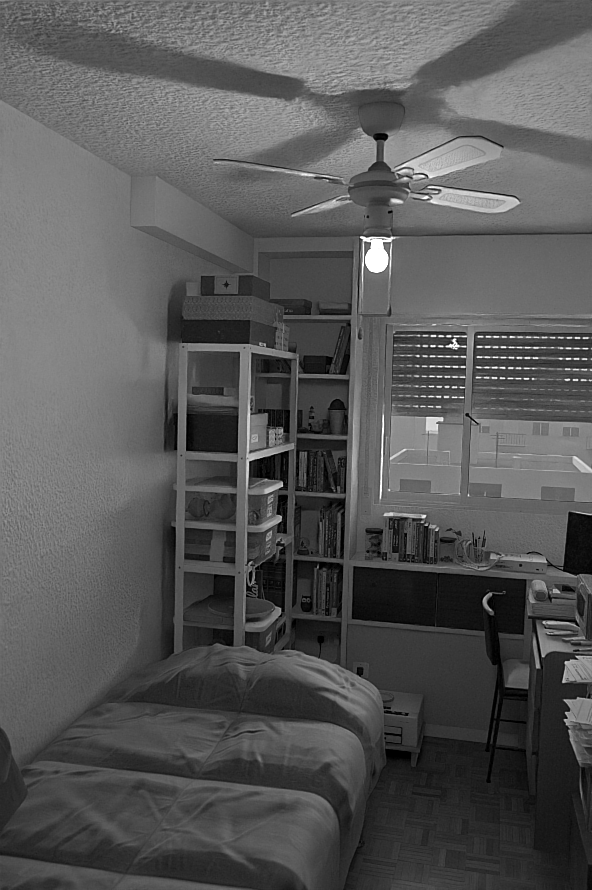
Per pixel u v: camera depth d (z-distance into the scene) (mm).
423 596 4321
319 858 2100
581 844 2687
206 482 3579
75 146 2750
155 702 2953
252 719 2782
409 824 3480
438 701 4349
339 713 2858
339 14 1741
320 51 1938
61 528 2773
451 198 2464
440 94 2199
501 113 2334
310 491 4441
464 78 2080
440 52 1923
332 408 4389
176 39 1890
